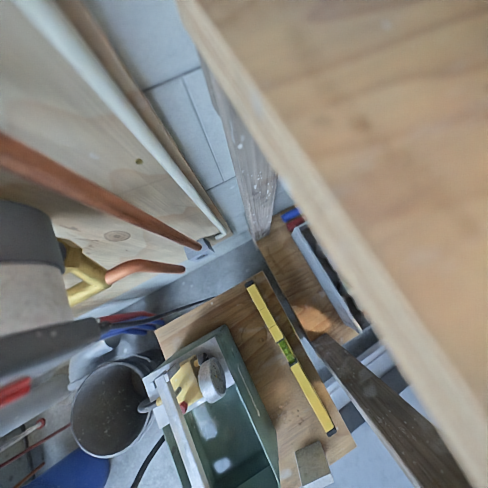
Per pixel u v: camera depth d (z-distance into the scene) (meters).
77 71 0.129
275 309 0.499
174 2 0.135
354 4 0.096
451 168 0.074
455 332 0.060
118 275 0.257
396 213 0.070
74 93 0.138
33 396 0.690
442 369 0.061
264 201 0.389
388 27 0.092
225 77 0.114
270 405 0.450
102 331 0.187
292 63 0.088
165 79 0.174
